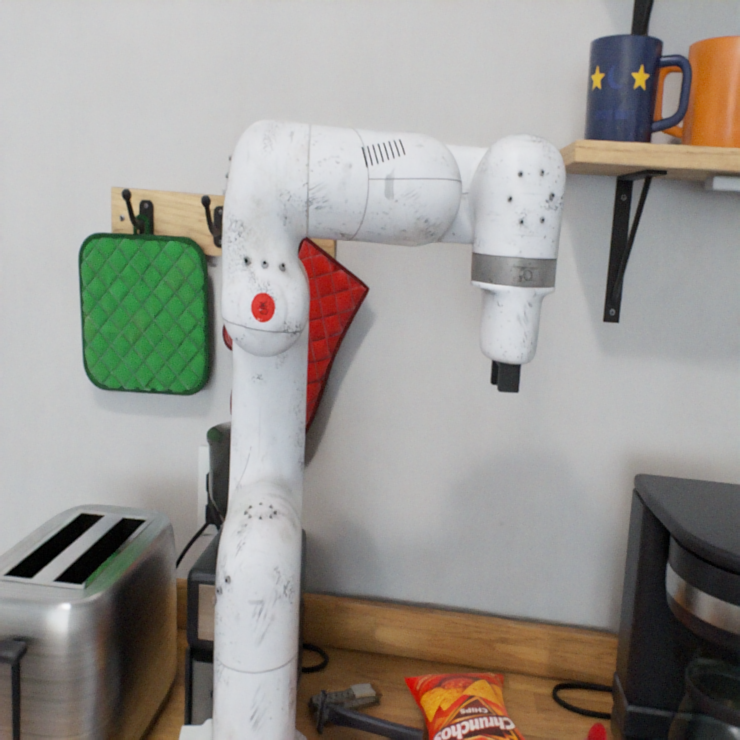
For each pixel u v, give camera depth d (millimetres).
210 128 1038
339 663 1058
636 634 871
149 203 1044
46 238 1088
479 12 977
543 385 1038
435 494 1078
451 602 1099
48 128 1064
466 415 1056
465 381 1049
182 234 1048
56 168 1072
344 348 1062
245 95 1026
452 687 913
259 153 600
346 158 607
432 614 1068
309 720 940
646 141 838
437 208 615
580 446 1044
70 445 1131
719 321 999
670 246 992
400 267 1036
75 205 1076
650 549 852
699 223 984
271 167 599
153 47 1031
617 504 1050
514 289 634
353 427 1078
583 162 800
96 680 766
